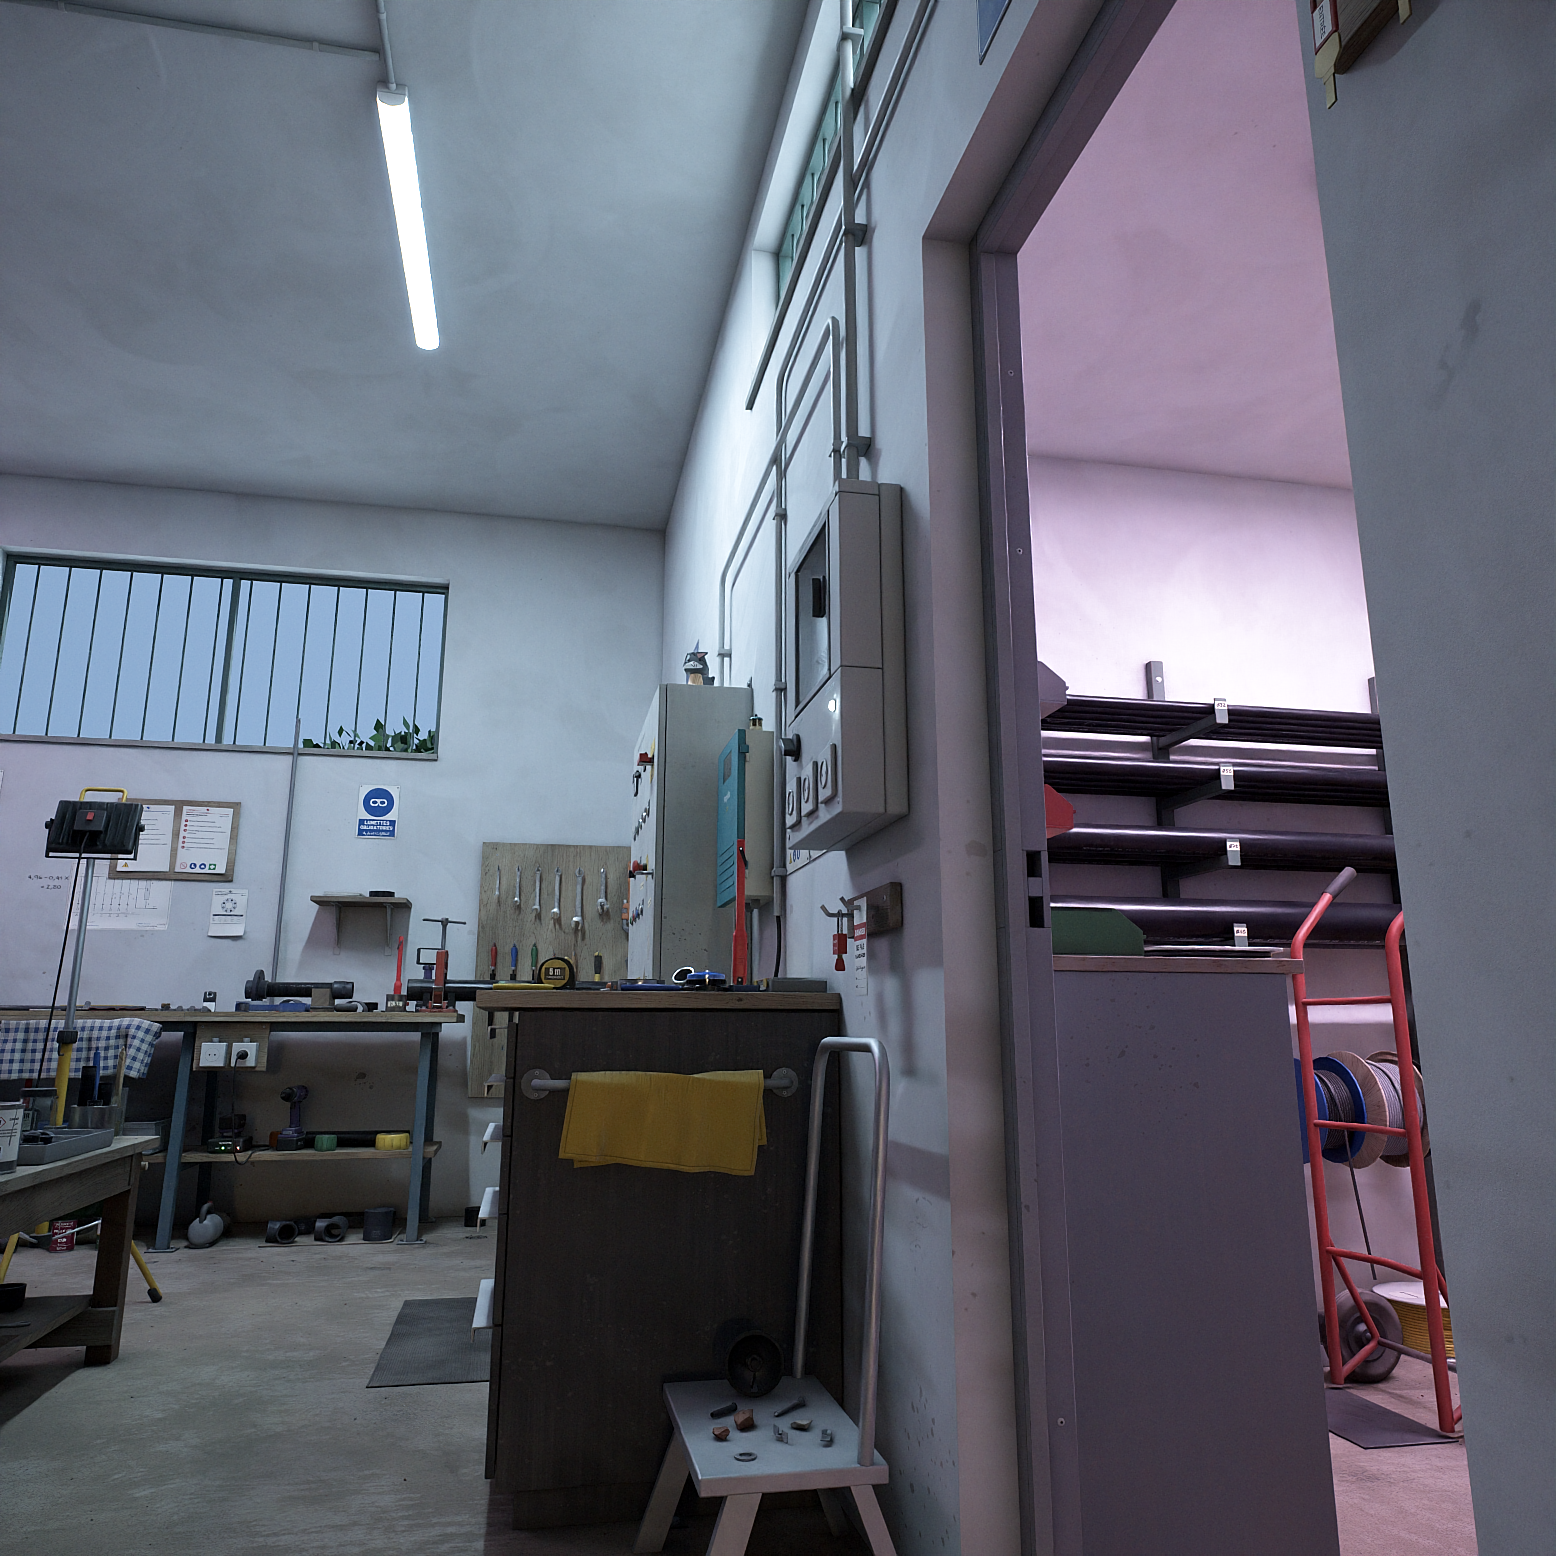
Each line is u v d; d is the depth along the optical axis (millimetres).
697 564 4609
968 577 1781
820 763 1910
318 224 3723
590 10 2941
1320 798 3325
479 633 5684
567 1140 1943
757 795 2780
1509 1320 678
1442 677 751
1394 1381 2705
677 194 3587
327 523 5651
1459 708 736
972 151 1712
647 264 3915
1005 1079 1607
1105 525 3549
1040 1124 1581
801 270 2852
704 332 4295
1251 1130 1726
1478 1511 693
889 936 1894
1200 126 2258
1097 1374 1603
